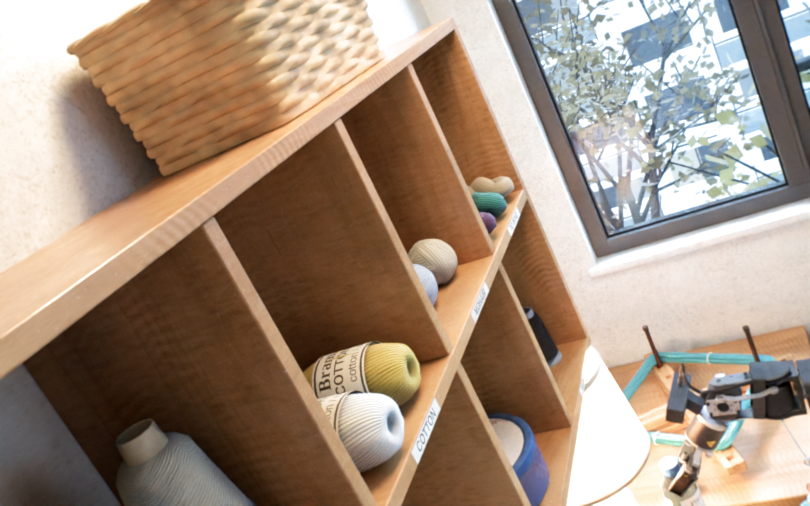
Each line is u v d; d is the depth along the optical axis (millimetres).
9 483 621
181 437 575
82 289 436
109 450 678
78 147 796
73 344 633
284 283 867
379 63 971
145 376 626
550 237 2062
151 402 637
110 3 902
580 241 2043
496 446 888
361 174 785
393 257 813
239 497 589
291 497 639
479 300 965
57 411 675
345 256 829
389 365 759
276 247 849
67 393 661
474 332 1130
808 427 1622
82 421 672
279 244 846
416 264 985
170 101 773
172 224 516
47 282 485
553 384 1136
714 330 2046
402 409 784
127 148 858
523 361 1128
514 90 1919
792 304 1956
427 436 744
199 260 559
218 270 558
